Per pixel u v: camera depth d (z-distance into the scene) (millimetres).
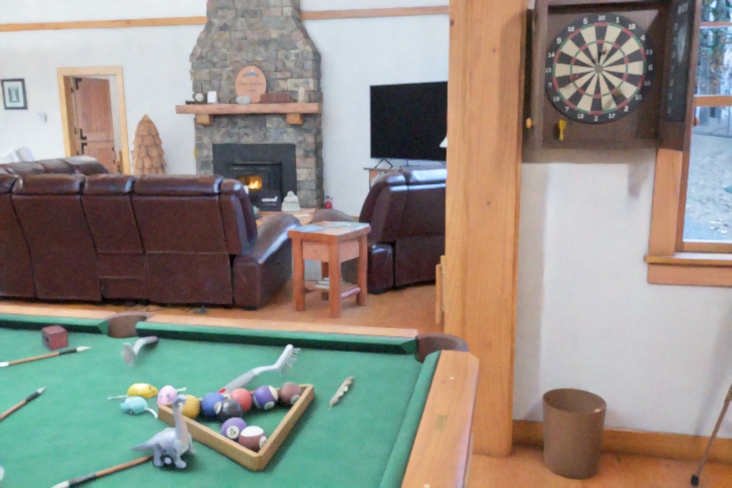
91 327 2066
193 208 4713
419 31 8407
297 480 1233
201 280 4965
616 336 2775
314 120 8559
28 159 8204
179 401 1264
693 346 2716
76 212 4857
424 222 5441
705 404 2749
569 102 2599
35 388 1669
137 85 9362
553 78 2595
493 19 2515
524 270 2805
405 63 8517
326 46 8693
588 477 2658
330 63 8723
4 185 4877
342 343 1896
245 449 1284
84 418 1498
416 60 8481
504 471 2714
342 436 1401
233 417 1432
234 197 4673
